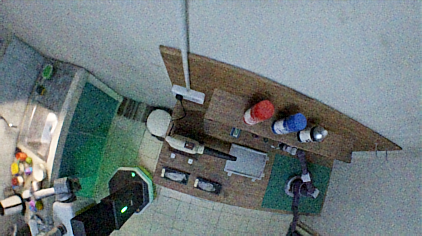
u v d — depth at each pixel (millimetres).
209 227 1774
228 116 713
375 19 177
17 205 634
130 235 1614
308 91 524
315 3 215
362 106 457
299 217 1849
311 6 225
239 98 733
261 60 454
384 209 804
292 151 887
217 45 447
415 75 214
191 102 1105
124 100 1894
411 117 351
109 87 1557
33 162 830
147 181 1547
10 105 703
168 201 1770
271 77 527
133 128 1857
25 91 837
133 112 1887
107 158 1747
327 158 1223
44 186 819
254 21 316
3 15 347
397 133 504
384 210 800
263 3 261
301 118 551
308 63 385
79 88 1041
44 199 798
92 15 390
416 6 105
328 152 754
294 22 278
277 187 1123
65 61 998
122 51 629
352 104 477
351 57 292
